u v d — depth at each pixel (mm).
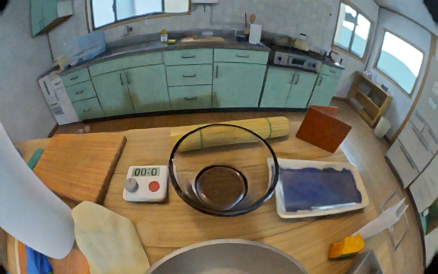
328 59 1534
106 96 1428
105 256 133
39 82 1028
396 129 1414
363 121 2046
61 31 1007
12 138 616
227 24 1521
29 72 790
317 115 280
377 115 1700
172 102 1640
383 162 1317
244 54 1349
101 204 202
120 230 160
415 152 734
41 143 280
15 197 51
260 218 209
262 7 1387
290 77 1560
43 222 88
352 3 1072
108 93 1409
